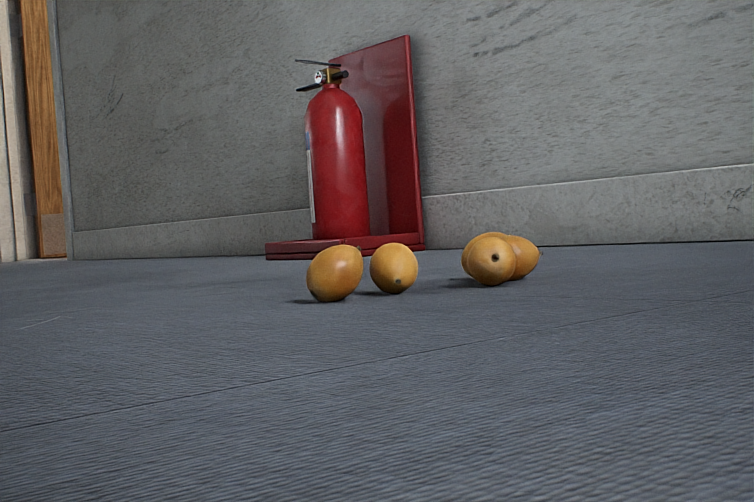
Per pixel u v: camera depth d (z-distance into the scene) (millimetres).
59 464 251
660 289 625
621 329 440
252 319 622
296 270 1284
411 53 1721
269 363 412
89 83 3048
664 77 1288
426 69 1690
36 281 1570
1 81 4066
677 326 436
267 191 2178
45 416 323
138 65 2721
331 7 1915
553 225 1455
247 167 2246
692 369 323
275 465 233
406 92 1693
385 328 514
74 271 1979
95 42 2979
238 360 429
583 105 1405
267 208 2183
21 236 4090
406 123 1700
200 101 2419
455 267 1072
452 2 1621
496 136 1559
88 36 3025
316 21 1963
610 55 1358
